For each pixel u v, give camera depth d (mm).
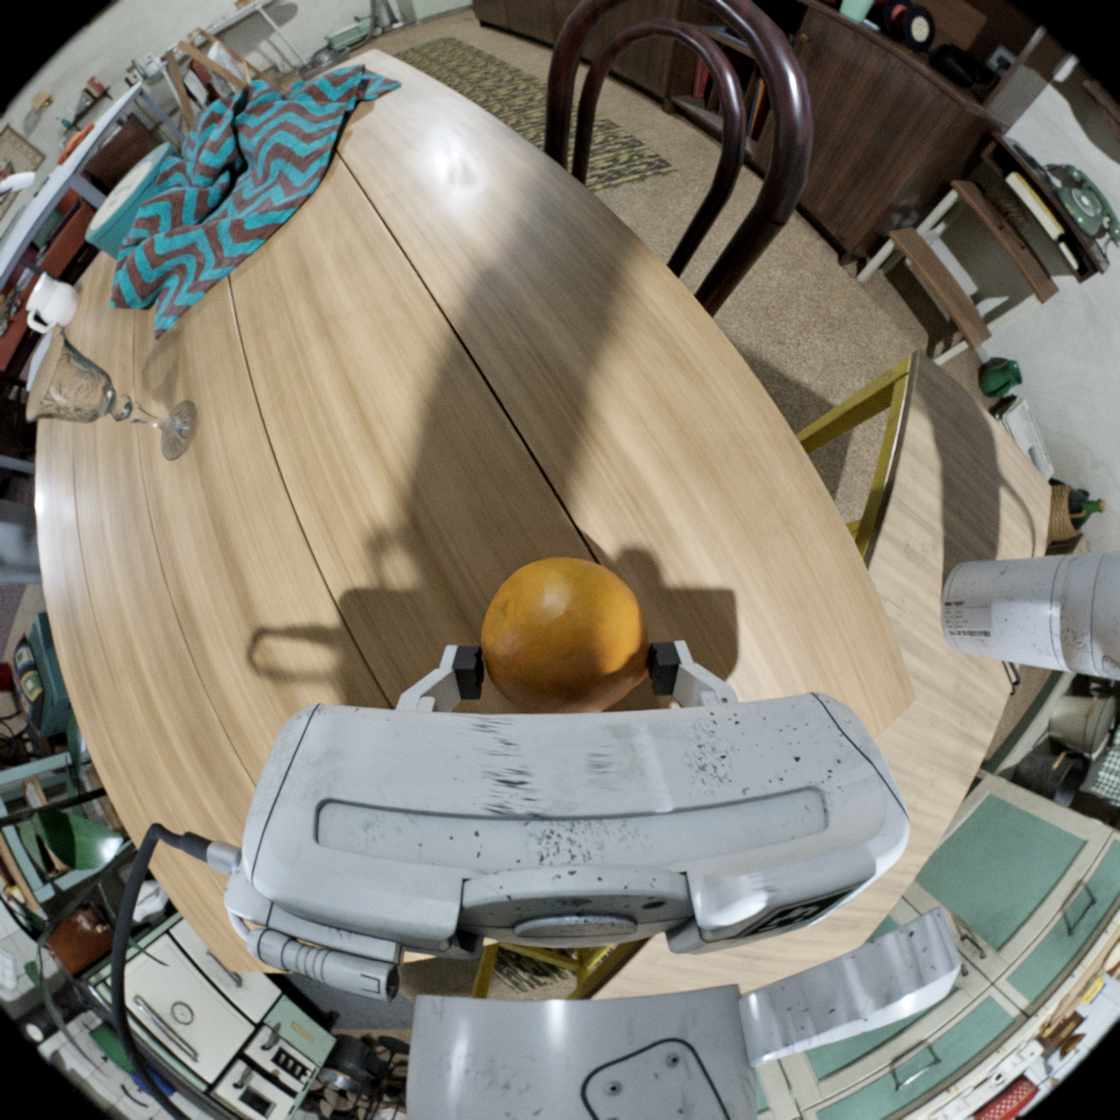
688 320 222
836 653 210
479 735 121
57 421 246
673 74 822
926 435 305
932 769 290
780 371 973
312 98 207
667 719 126
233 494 227
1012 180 311
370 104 247
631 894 69
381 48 1158
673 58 748
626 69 922
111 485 234
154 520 229
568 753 116
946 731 291
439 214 232
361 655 221
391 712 128
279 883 70
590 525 218
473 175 233
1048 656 170
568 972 908
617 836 94
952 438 304
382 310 229
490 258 228
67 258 939
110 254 229
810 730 116
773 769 105
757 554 215
